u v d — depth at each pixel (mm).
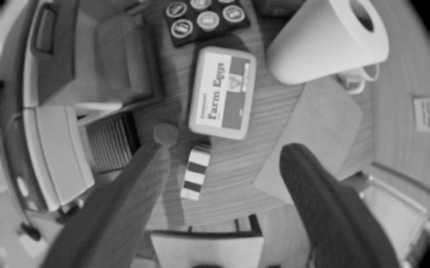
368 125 294
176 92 315
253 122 317
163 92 317
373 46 74
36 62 84
